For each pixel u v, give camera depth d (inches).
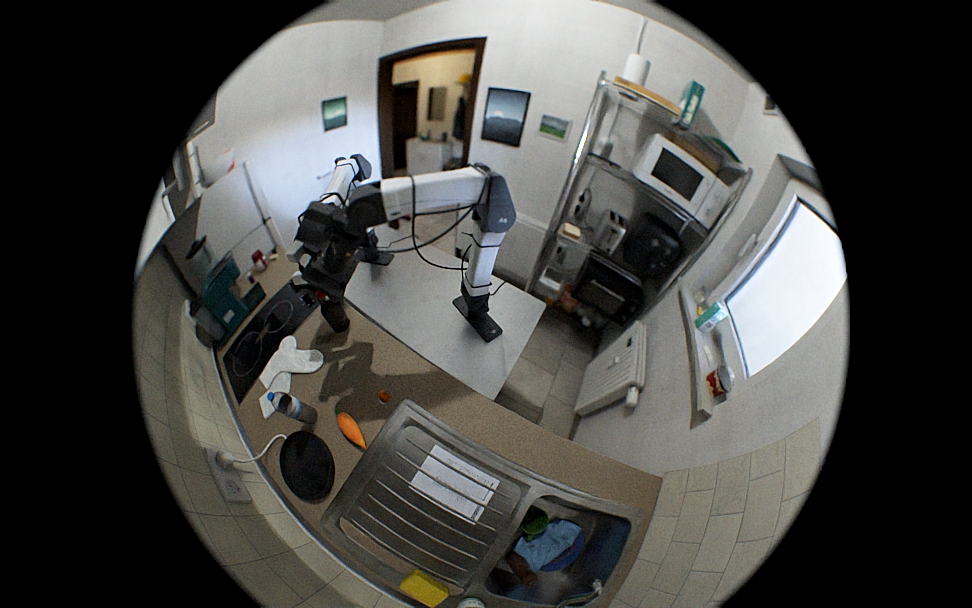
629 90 15.30
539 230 55.60
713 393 15.72
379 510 13.01
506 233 61.35
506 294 31.11
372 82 33.50
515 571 12.39
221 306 13.99
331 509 11.41
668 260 34.40
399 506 13.70
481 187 12.50
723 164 16.62
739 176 13.15
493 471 16.98
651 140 21.51
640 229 35.80
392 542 11.39
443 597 7.81
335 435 15.81
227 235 16.24
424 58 59.52
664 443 20.40
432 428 18.30
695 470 12.78
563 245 57.80
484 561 11.60
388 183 10.60
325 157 42.01
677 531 9.22
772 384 7.25
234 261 14.83
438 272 31.66
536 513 19.32
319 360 19.29
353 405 17.95
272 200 33.86
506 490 16.12
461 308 27.92
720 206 18.90
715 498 7.87
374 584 7.44
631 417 31.66
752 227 13.93
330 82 22.28
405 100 99.61
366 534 11.19
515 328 27.92
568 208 50.10
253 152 18.45
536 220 57.15
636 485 16.55
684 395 21.29
